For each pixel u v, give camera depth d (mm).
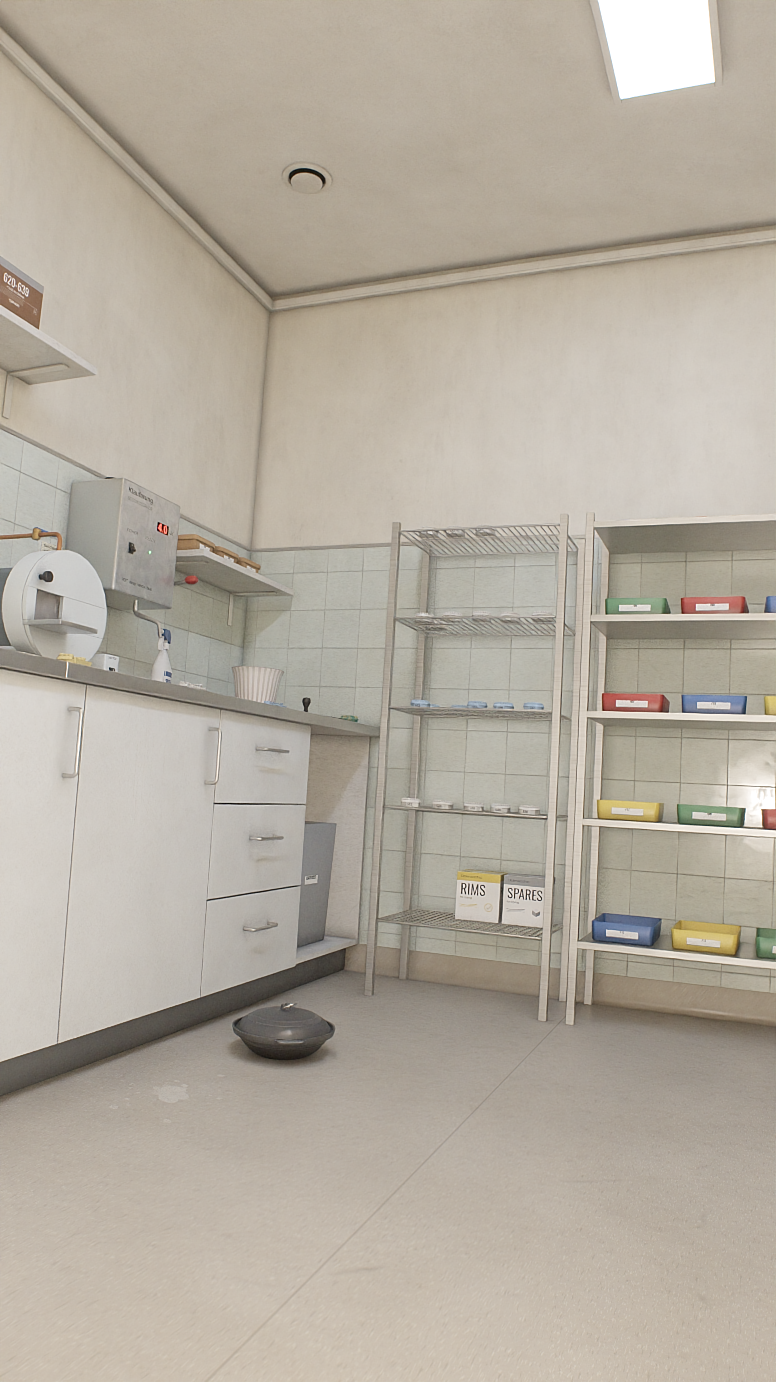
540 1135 1883
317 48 2554
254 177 3152
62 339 2793
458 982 3329
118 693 2139
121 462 3069
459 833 3394
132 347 3105
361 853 3505
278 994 3015
